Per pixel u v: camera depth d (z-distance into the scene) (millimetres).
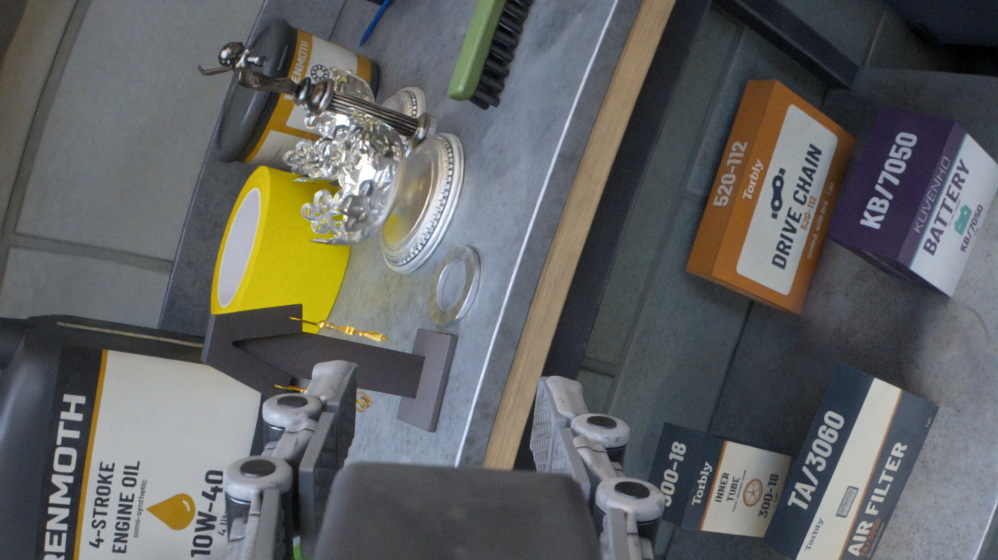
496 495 98
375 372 369
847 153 939
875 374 915
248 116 425
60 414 392
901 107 897
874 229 782
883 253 774
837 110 960
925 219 763
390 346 419
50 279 514
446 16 426
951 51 1127
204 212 576
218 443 474
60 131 467
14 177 456
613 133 347
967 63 1152
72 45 440
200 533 492
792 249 937
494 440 374
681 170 905
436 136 400
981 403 828
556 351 413
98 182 510
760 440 1020
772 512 994
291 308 327
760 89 836
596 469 205
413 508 92
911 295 887
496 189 361
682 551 1096
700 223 958
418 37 449
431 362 378
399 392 380
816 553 829
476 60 350
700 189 936
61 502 414
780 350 1006
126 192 531
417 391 385
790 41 853
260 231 431
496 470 104
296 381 514
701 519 912
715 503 920
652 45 338
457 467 103
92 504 430
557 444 219
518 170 350
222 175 573
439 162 383
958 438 844
